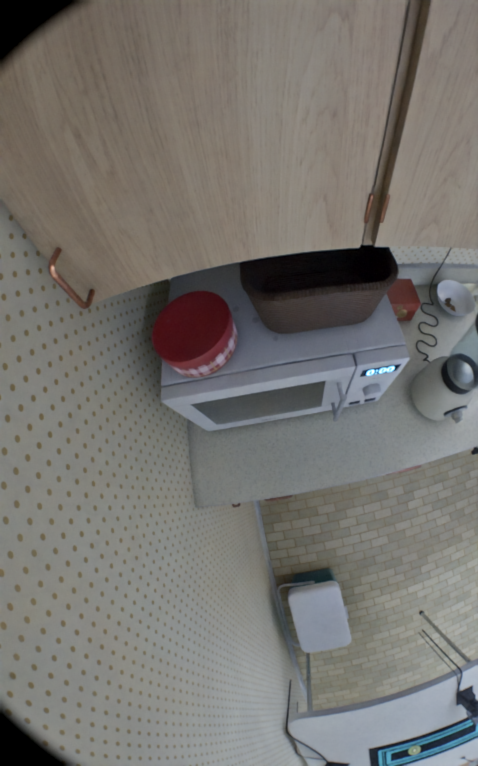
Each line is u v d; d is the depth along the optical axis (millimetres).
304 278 547
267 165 213
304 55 107
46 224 163
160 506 463
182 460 633
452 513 1476
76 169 132
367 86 141
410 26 77
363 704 519
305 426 730
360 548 1396
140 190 192
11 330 164
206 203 237
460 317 897
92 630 158
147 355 536
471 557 1362
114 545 285
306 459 698
